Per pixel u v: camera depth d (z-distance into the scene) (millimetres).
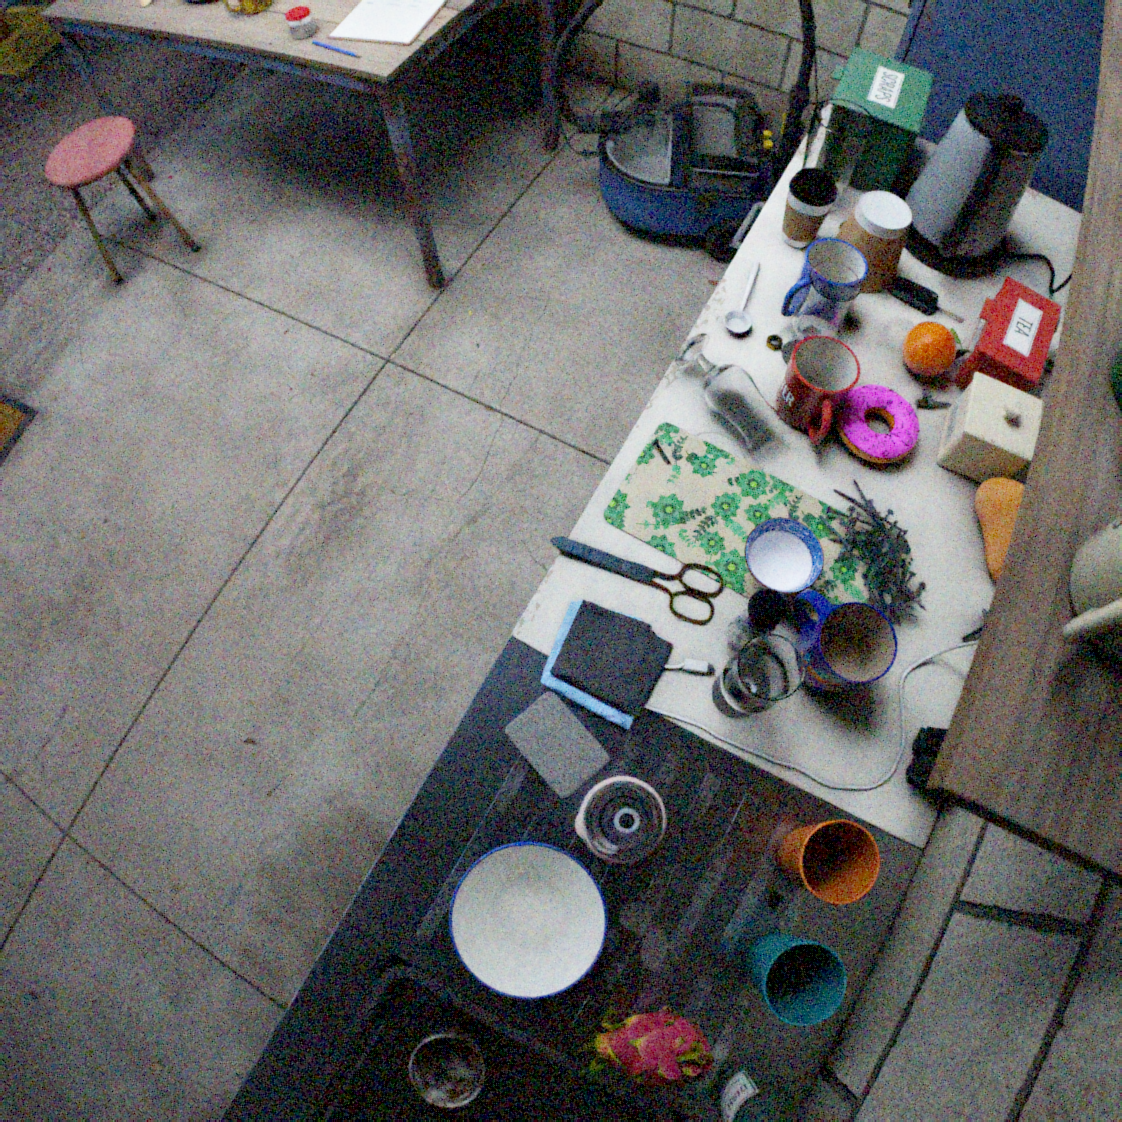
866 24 1757
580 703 736
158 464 1907
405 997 791
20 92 2705
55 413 1992
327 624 1725
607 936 665
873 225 842
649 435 862
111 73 2671
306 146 2362
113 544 1823
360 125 2389
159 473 1896
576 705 750
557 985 605
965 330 908
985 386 776
